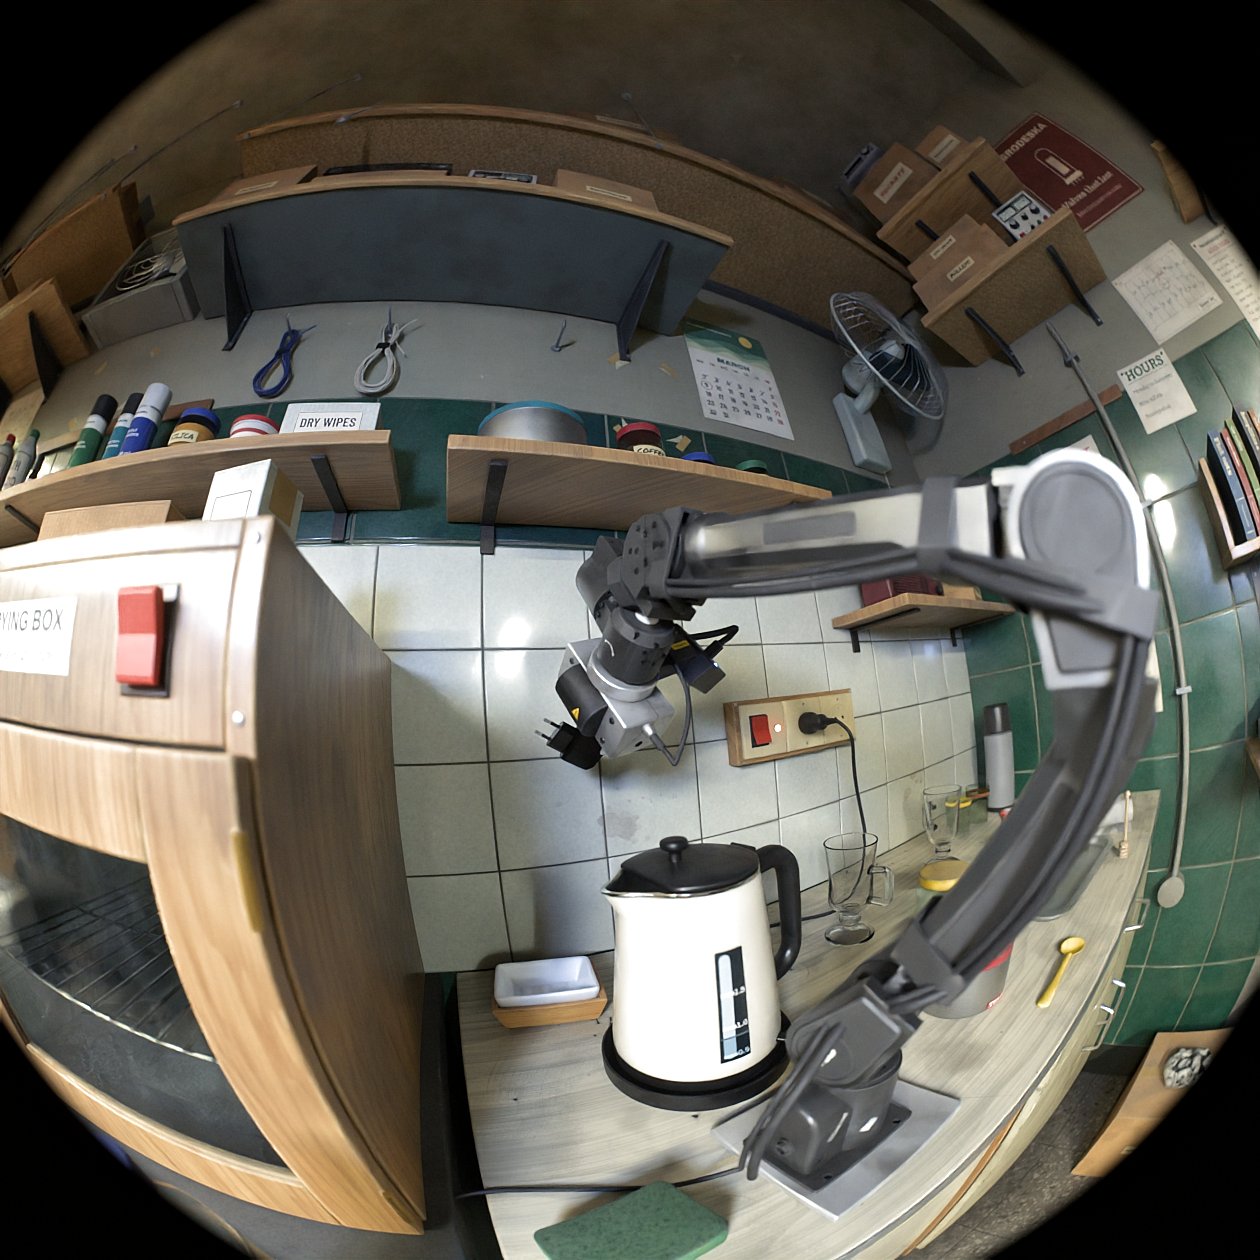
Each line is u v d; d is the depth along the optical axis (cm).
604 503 60.6
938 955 13.5
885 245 99.3
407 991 32.1
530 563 63.8
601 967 49.4
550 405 51.1
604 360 78.4
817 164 92.1
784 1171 11.9
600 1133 19.2
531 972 42.8
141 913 25.8
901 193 62.0
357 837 28.5
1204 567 33.5
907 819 79.4
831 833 71.6
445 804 52.5
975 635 96.6
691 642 45.9
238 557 15.2
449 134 46.3
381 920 30.3
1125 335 38.3
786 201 68.4
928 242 70.2
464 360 68.0
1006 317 63.4
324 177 37.7
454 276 63.5
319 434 40.7
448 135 46.5
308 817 19.0
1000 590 12.8
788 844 68.0
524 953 50.5
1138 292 28.2
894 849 75.8
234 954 9.9
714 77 60.4
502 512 60.1
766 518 25.3
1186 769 34.6
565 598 64.4
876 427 100.7
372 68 37.7
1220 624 29.9
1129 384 42.6
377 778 39.6
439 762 53.5
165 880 9.5
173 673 13.0
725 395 87.0
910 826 79.4
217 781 11.7
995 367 78.6
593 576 41.0
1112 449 52.8
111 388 39.6
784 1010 34.2
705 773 65.8
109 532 12.2
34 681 8.6
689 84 64.4
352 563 54.8
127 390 41.6
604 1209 9.7
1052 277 45.2
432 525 60.3
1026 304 56.8
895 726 82.9
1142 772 47.2
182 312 45.1
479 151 52.6
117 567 12.3
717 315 95.7
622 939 29.8
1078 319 49.4
